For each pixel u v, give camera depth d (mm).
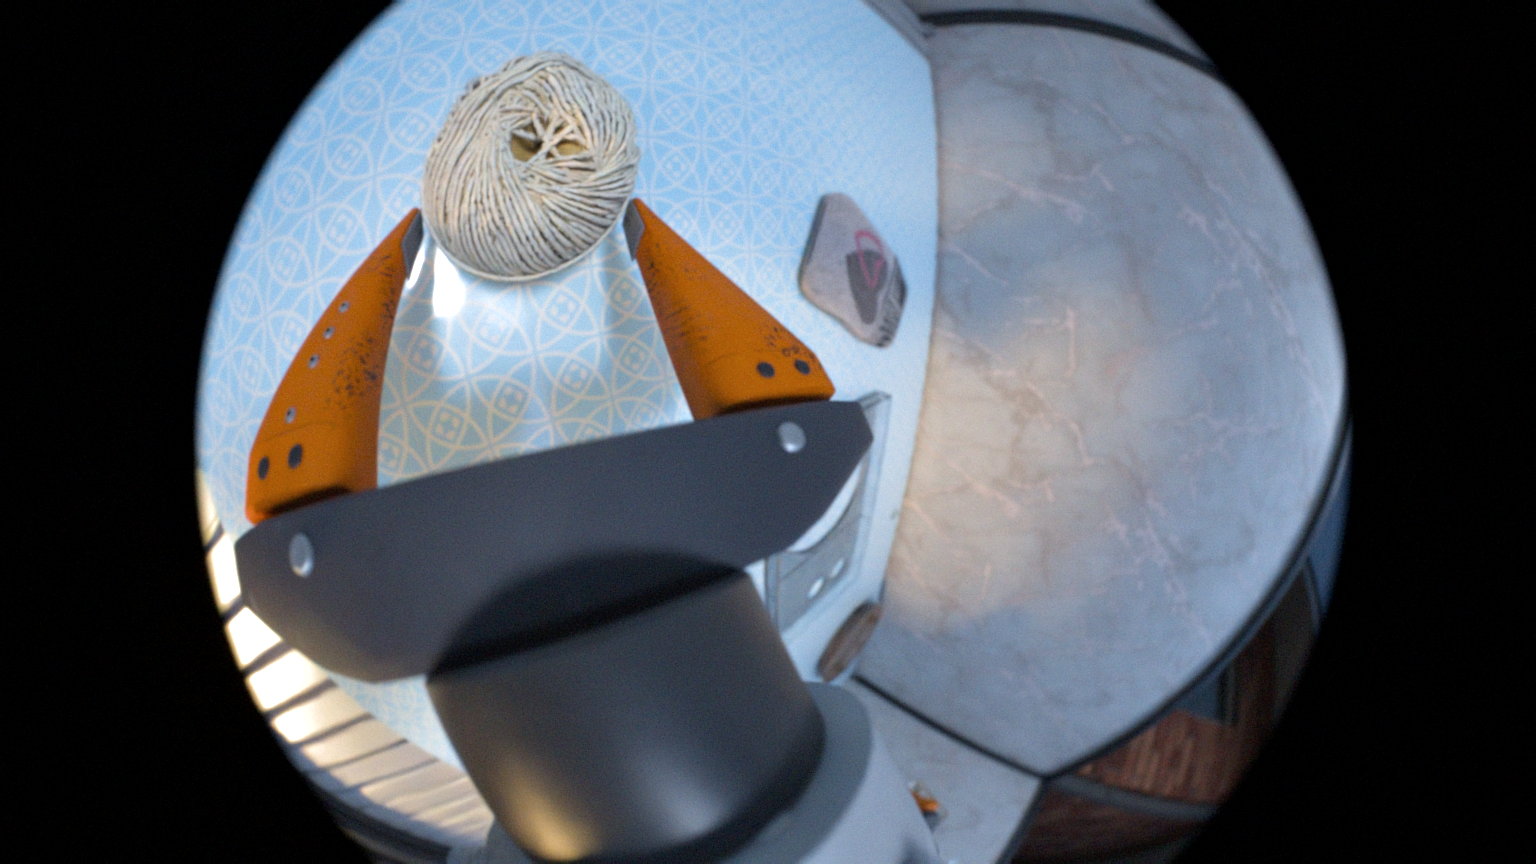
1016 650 514
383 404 84
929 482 560
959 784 571
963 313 421
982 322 407
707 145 151
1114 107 134
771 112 166
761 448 63
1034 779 499
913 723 778
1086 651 396
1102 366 305
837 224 223
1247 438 145
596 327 152
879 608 691
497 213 60
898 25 201
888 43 200
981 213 343
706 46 115
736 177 172
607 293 149
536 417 143
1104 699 363
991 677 575
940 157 341
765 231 203
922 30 224
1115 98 124
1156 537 284
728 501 55
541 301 127
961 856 365
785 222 212
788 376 86
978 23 174
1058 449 383
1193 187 108
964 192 345
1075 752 415
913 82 251
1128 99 110
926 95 277
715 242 181
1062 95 177
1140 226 198
